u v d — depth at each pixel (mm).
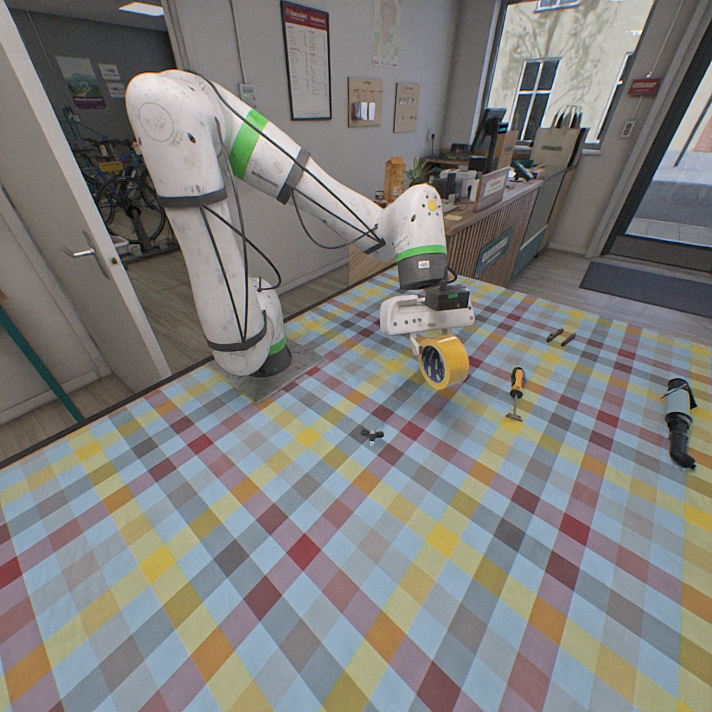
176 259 3724
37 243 1608
